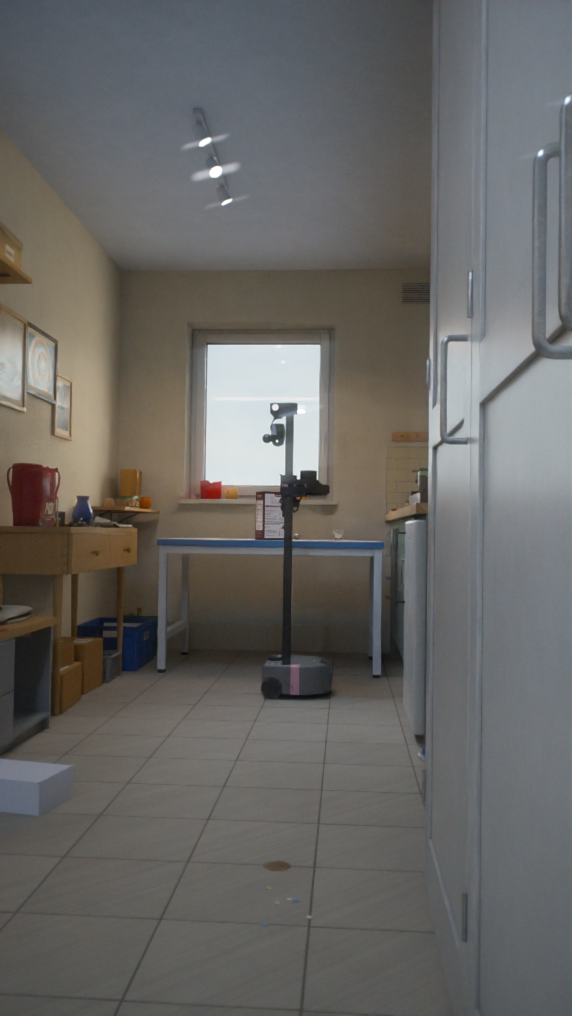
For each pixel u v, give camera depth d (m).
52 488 3.831
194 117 3.586
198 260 5.570
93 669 4.205
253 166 4.118
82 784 2.658
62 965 1.558
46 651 3.391
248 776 2.770
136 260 5.588
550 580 0.804
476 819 1.187
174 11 2.894
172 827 2.286
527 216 0.928
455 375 1.529
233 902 1.832
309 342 5.906
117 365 5.727
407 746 3.196
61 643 3.825
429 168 4.112
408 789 2.654
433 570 1.847
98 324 5.279
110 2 2.850
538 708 0.846
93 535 3.883
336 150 3.932
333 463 5.687
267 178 4.256
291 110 3.564
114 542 4.238
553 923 0.776
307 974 1.540
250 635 5.683
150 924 1.724
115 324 5.665
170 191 4.438
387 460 5.652
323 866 2.036
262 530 4.952
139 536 5.768
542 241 0.666
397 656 5.496
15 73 3.305
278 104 3.516
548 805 0.800
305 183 4.311
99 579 5.370
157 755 3.011
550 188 0.824
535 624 0.864
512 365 0.960
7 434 3.884
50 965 1.557
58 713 3.653
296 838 2.218
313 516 5.687
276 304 5.741
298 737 3.302
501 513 1.061
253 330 5.955
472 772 1.218
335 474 5.684
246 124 3.693
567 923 0.728
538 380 0.865
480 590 1.195
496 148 1.130
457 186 1.534
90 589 5.183
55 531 3.578
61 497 4.633
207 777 2.752
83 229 4.957
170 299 5.794
